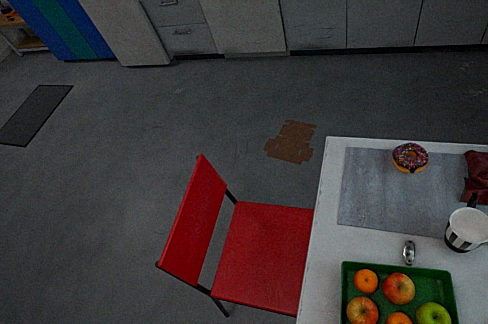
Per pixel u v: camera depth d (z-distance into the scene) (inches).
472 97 77.10
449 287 30.02
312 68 97.51
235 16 93.09
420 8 77.63
